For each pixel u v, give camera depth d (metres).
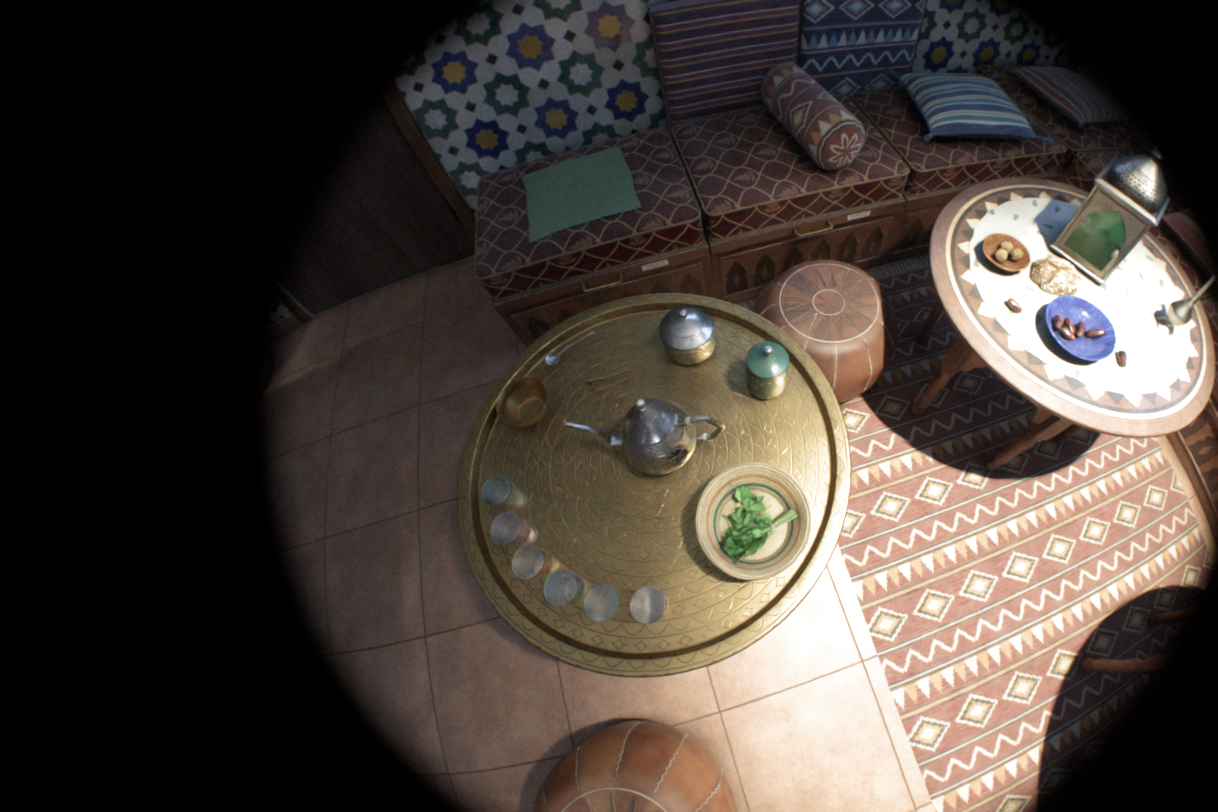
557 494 0.833
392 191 1.399
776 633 1.150
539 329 1.411
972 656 1.100
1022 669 1.077
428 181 1.427
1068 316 0.893
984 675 1.077
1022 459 1.333
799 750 1.026
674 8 1.133
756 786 0.992
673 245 1.285
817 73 1.433
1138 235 0.793
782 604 0.722
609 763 0.796
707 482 0.837
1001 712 1.034
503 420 0.850
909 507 1.281
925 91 1.343
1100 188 0.800
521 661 1.124
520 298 1.261
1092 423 0.798
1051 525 1.241
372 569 1.228
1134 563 1.176
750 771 1.007
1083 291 0.936
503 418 0.860
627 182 1.287
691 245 1.311
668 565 0.773
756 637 0.699
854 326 1.189
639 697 1.087
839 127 1.143
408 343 1.597
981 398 1.428
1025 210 1.053
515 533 0.801
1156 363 0.851
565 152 1.396
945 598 1.168
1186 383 0.830
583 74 1.307
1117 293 0.935
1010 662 1.087
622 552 0.785
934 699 1.060
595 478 0.846
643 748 0.837
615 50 1.272
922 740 1.019
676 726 1.057
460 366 1.540
